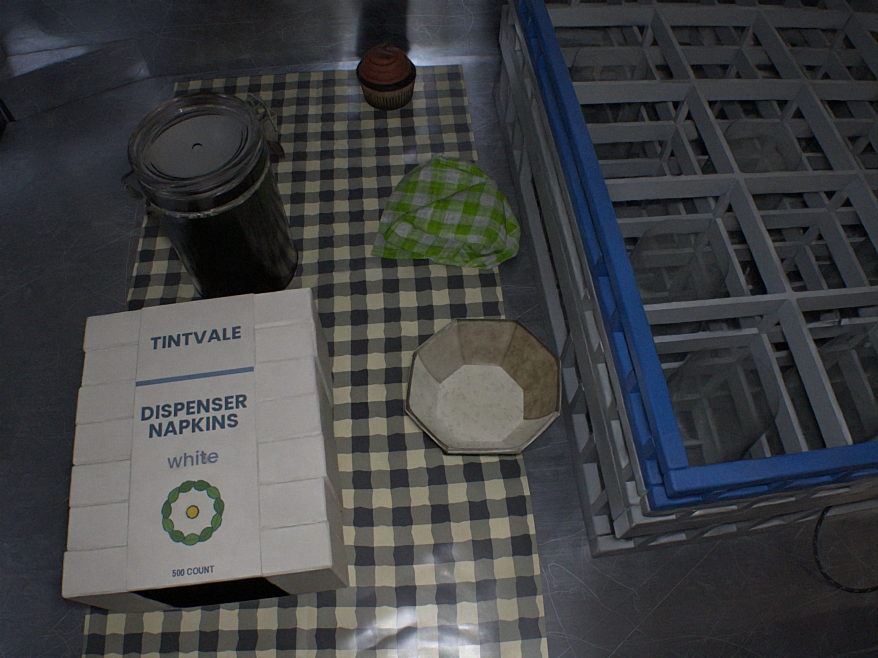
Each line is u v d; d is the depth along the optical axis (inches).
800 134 20.48
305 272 23.28
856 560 18.60
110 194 25.07
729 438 19.87
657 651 17.42
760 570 18.50
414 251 23.31
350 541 18.78
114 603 15.71
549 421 18.46
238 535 15.10
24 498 19.10
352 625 17.63
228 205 17.99
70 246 23.81
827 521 19.20
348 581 17.84
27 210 24.68
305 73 28.50
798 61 22.33
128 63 27.44
